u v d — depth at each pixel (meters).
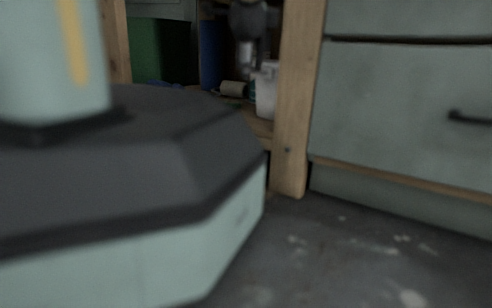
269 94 0.825
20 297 0.298
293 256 0.559
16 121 0.308
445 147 0.566
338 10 0.587
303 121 0.689
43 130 0.307
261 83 0.829
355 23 0.579
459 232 0.664
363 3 0.563
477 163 0.550
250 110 0.953
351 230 0.647
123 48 0.928
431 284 0.514
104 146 0.323
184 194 0.339
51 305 0.313
